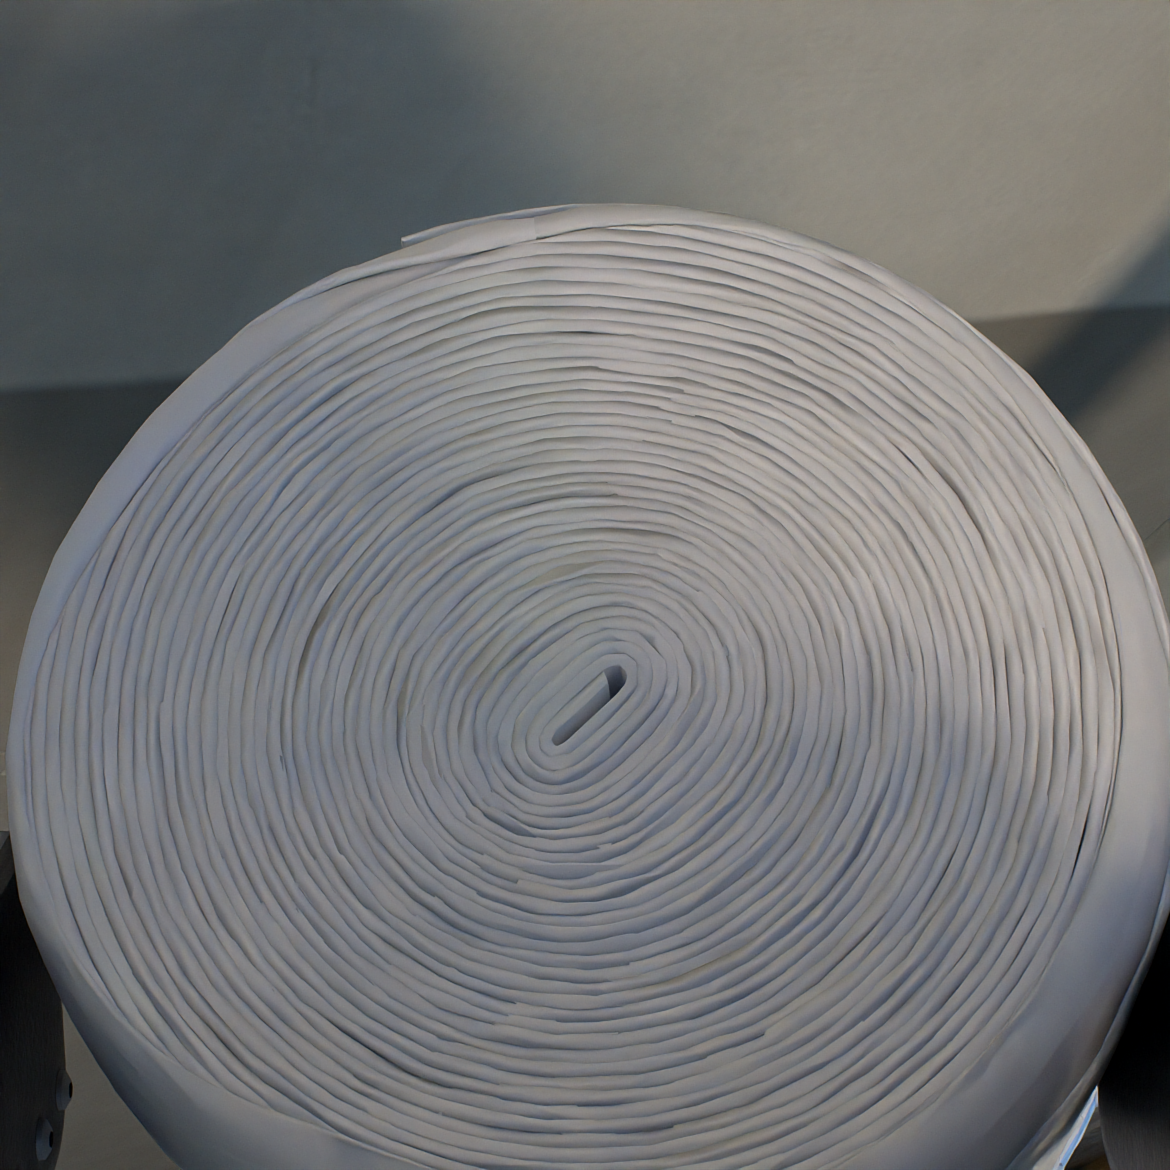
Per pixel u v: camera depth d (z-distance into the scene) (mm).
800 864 147
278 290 328
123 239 306
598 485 157
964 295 396
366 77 294
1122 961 144
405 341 160
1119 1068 162
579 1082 142
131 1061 143
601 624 153
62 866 148
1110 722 147
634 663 152
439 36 292
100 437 345
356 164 309
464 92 304
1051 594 151
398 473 157
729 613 153
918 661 150
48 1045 164
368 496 157
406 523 156
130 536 155
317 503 157
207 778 150
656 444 158
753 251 161
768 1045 142
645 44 308
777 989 144
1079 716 148
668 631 153
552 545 155
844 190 355
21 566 369
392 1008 145
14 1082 154
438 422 158
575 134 320
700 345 160
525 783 150
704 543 155
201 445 158
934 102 343
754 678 151
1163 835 146
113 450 349
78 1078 595
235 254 317
